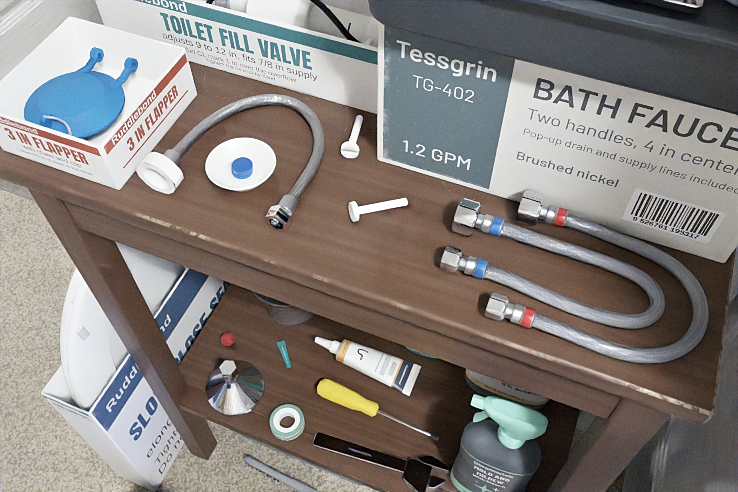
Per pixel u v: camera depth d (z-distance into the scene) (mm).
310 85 678
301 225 595
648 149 510
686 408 500
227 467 1281
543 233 588
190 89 676
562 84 495
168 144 653
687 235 559
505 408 791
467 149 582
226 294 1204
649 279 547
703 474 858
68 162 616
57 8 1780
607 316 529
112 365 1059
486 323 538
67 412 1011
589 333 532
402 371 1099
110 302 843
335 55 635
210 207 608
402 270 568
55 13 1779
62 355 986
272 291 658
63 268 1542
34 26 1733
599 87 485
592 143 526
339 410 1079
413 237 587
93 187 623
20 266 1546
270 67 680
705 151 492
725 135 475
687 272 551
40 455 1297
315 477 1269
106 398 994
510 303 548
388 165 635
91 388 1025
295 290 638
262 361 1129
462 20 454
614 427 593
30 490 1260
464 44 472
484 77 518
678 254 574
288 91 694
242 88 697
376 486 1011
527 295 552
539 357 525
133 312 877
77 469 1281
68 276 1530
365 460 1024
